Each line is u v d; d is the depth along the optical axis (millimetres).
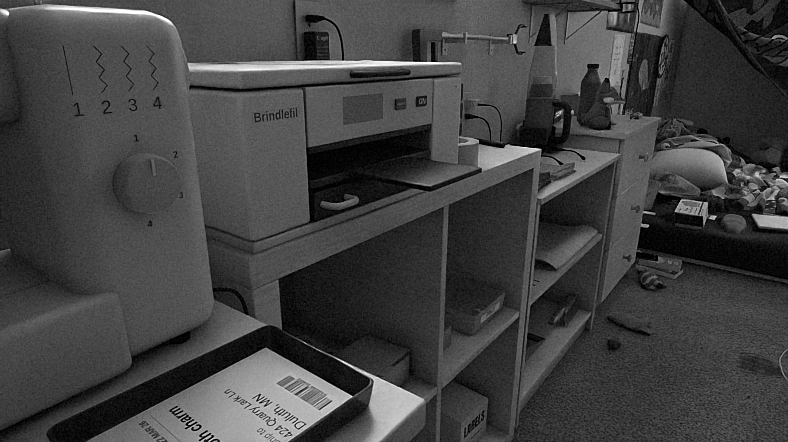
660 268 2375
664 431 1385
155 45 363
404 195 730
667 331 1880
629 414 1450
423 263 878
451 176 598
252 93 491
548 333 1722
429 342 917
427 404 961
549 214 1864
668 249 2509
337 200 613
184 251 414
